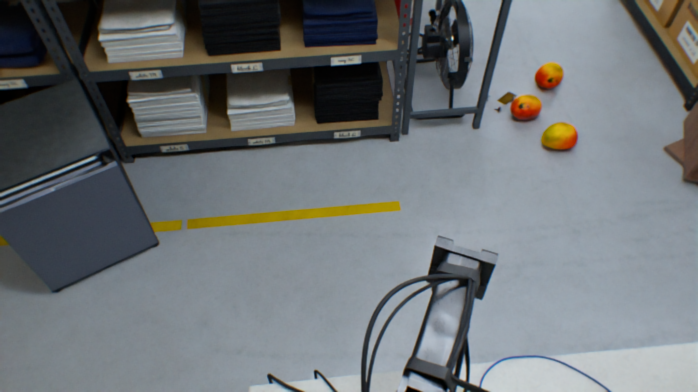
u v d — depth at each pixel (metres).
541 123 2.541
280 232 2.210
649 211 2.247
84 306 2.033
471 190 2.321
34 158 1.779
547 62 2.786
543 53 2.826
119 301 2.042
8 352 1.935
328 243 2.177
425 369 0.666
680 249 2.142
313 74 2.363
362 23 2.031
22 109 1.910
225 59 2.068
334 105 2.344
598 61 2.784
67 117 1.885
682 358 0.974
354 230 2.211
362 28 2.047
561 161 2.407
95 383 1.867
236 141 2.394
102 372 1.888
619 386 0.946
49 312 2.021
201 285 2.076
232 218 2.252
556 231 2.197
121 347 1.939
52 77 2.040
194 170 2.404
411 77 2.243
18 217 1.734
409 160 2.422
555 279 2.072
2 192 1.714
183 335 1.961
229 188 2.344
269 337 1.953
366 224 2.227
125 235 2.038
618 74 2.726
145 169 2.410
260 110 2.319
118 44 2.002
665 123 2.530
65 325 1.990
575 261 2.116
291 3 2.267
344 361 1.898
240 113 2.315
